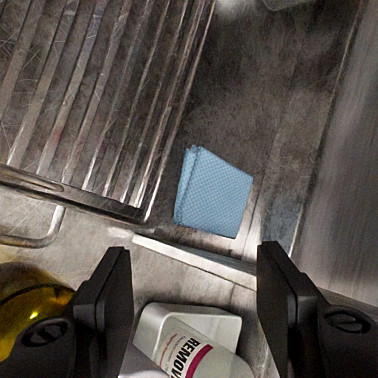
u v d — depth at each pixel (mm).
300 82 539
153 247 336
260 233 501
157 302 403
